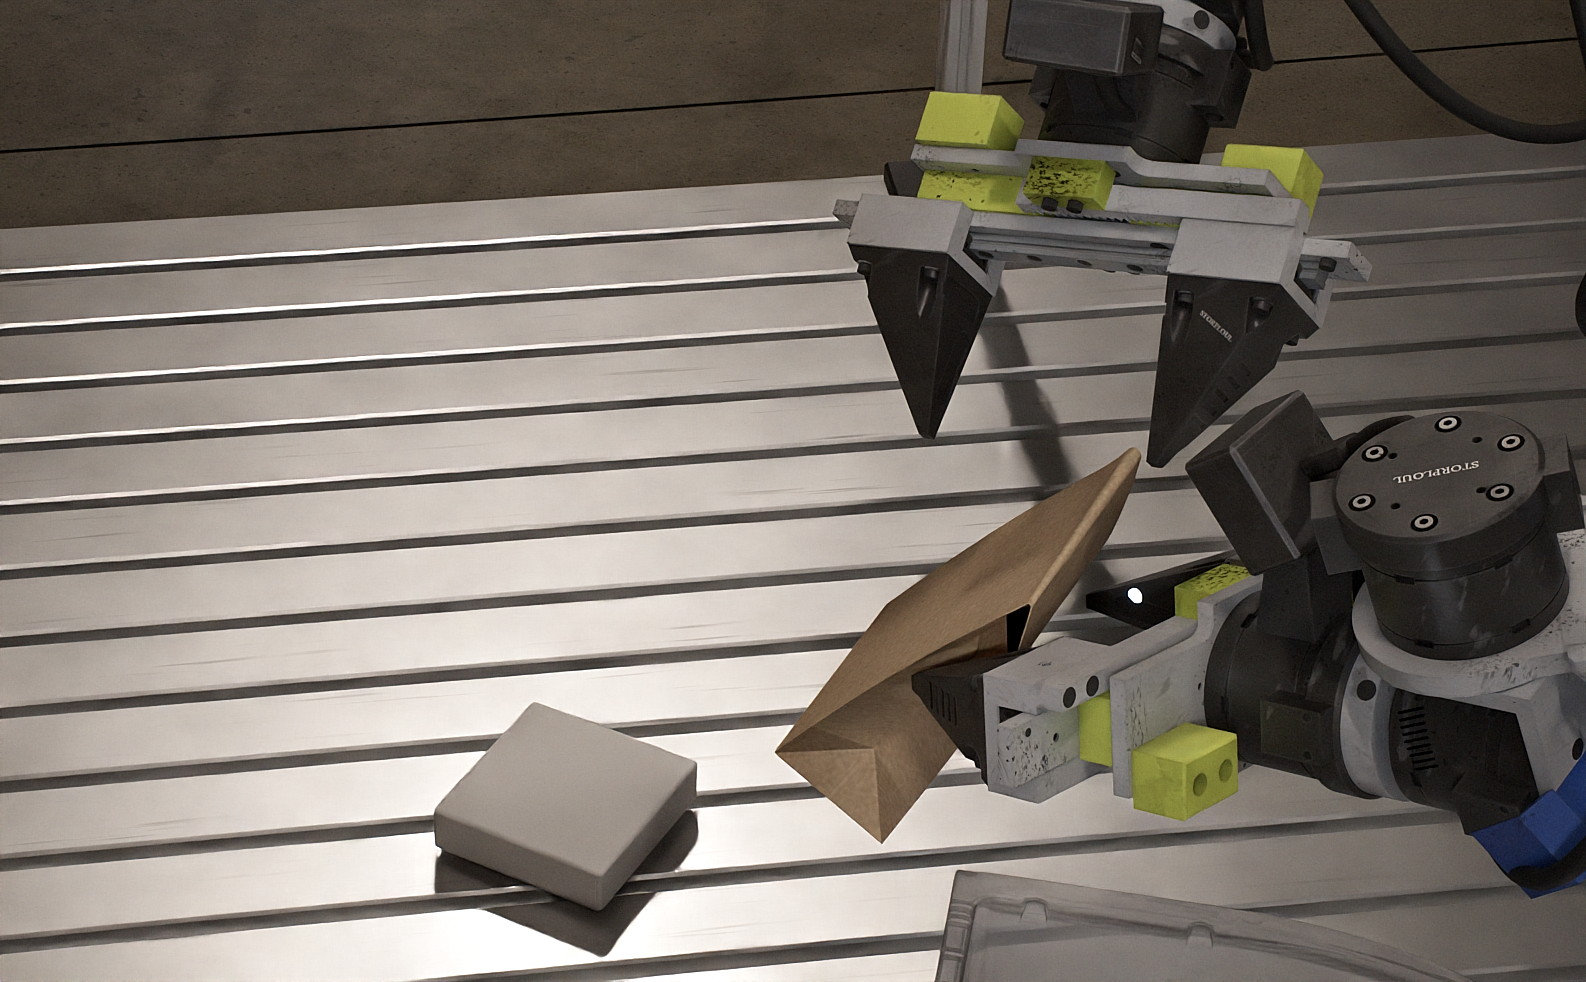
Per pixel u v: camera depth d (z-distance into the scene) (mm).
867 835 1549
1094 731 1170
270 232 1897
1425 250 1910
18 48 3790
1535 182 1963
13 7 3853
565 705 1610
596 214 1918
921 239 1321
